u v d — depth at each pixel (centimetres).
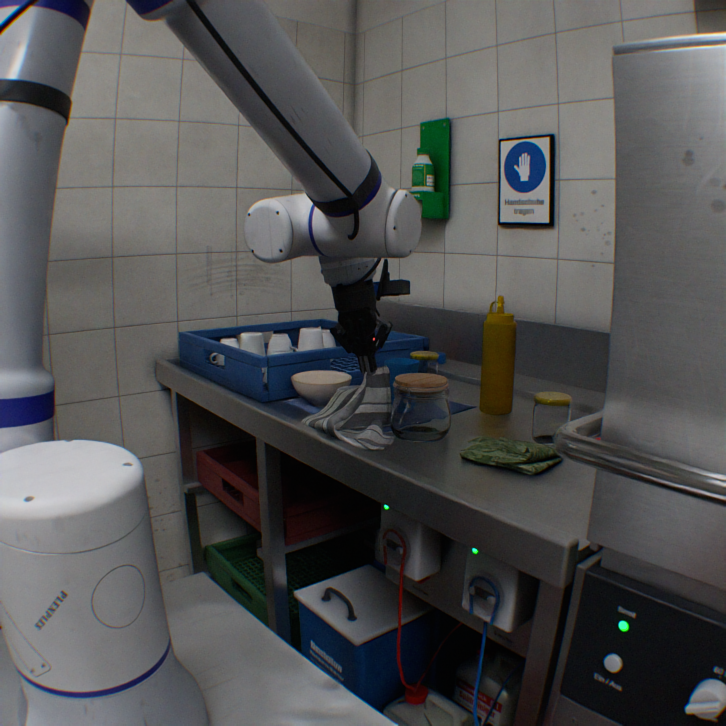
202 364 153.4
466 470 92.3
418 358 140.7
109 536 39.4
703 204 49.1
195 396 144.2
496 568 81.0
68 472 41.7
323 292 204.0
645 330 56.1
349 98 196.2
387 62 182.2
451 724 112.0
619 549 60.6
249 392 133.3
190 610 70.6
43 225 50.7
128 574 41.2
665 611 55.6
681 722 53.5
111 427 163.5
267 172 182.2
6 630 38.5
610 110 125.3
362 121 195.9
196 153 165.9
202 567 181.0
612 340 59.3
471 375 152.3
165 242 165.3
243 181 177.6
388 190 80.1
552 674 73.6
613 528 61.1
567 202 139.5
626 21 116.2
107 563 39.3
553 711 69.3
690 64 46.8
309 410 124.4
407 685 107.0
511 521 70.6
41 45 44.8
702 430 52.1
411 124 177.9
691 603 54.8
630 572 61.7
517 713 77.1
